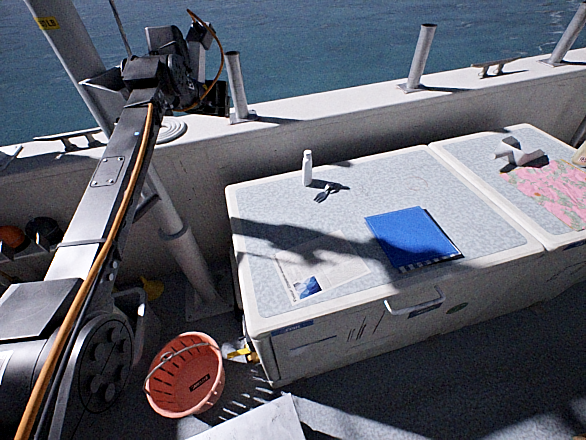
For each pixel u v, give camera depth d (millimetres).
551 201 870
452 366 1106
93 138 965
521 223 827
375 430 979
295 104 1110
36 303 174
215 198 1202
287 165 1178
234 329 1259
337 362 1044
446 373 1090
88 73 582
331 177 1019
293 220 878
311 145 1137
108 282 221
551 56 1243
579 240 771
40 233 953
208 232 1342
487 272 749
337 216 880
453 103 1176
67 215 1068
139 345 981
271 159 1134
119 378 183
